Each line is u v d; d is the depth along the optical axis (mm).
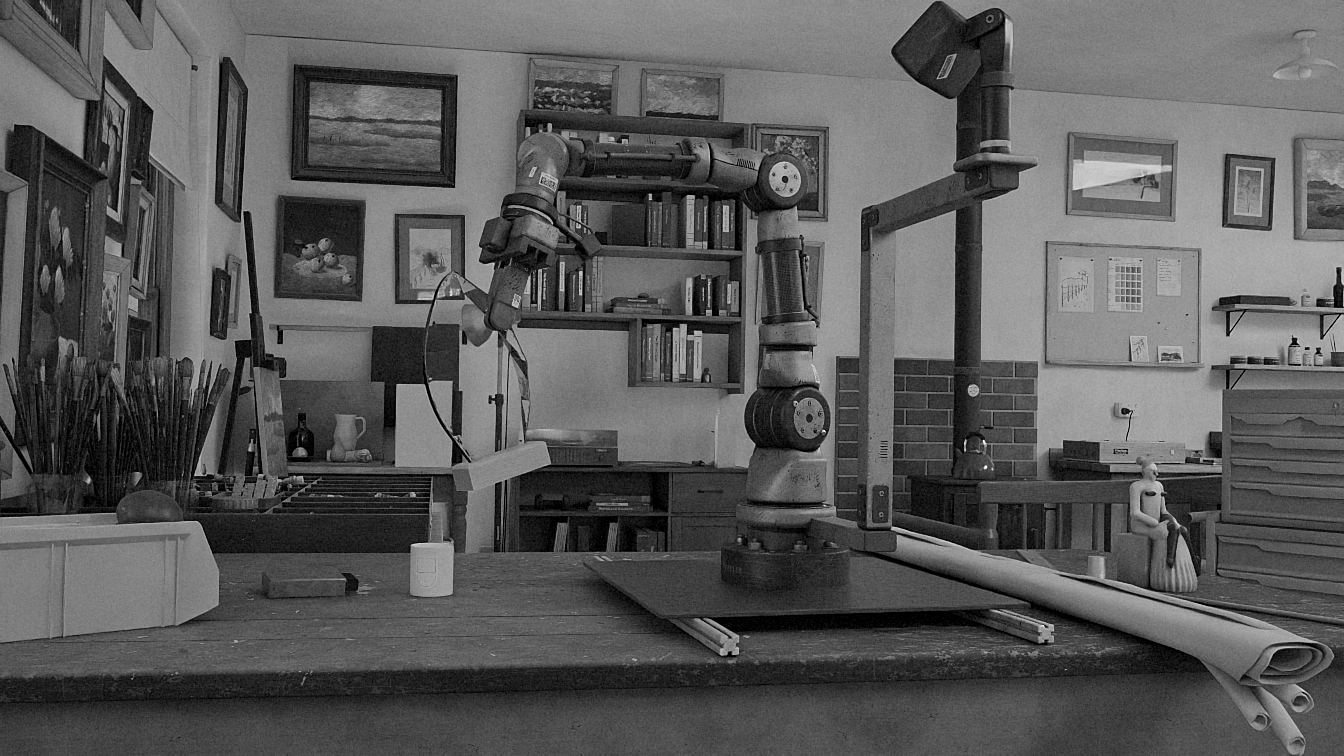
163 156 4303
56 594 1279
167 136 4413
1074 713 1335
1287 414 3186
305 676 1163
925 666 1281
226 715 1168
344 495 2611
